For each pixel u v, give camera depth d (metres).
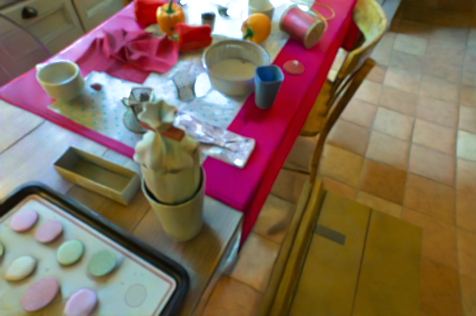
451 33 2.427
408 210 1.501
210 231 0.609
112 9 2.079
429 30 2.457
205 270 0.564
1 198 0.638
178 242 0.593
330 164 1.650
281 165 0.983
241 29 0.960
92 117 0.777
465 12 2.584
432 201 1.536
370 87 2.039
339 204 0.984
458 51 2.291
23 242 0.580
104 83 0.855
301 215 0.956
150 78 0.875
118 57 0.891
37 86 0.836
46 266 0.555
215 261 0.574
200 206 0.516
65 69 0.822
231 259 1.326
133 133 0.751
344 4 1.165
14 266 0.545
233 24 1.058
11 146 0.718
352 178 1.601
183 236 0.571
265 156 0.723
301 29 0.943
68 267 0.554
